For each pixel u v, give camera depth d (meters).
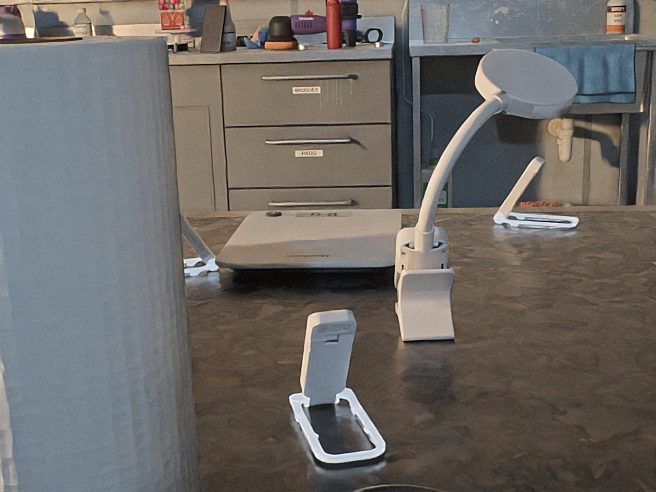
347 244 0.903
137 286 0.373
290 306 0.782
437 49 3.483
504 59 0.713
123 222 0.364
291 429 0.555
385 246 0.891
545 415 0.563
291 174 3.518
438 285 0.693
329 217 1.020
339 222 0.995
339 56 3.361
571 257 0.900
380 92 3.416
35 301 0.353
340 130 3.462
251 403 0.594
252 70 3.433
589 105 3.539
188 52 3.489
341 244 0.904
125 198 0.363
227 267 0.854
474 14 3.949
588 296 0.782
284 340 0.703
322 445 0.534
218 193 3.559
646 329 0.701
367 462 0.513
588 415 0.561
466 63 4.011
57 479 0.371
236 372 0.645
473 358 0.656
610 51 3.362
